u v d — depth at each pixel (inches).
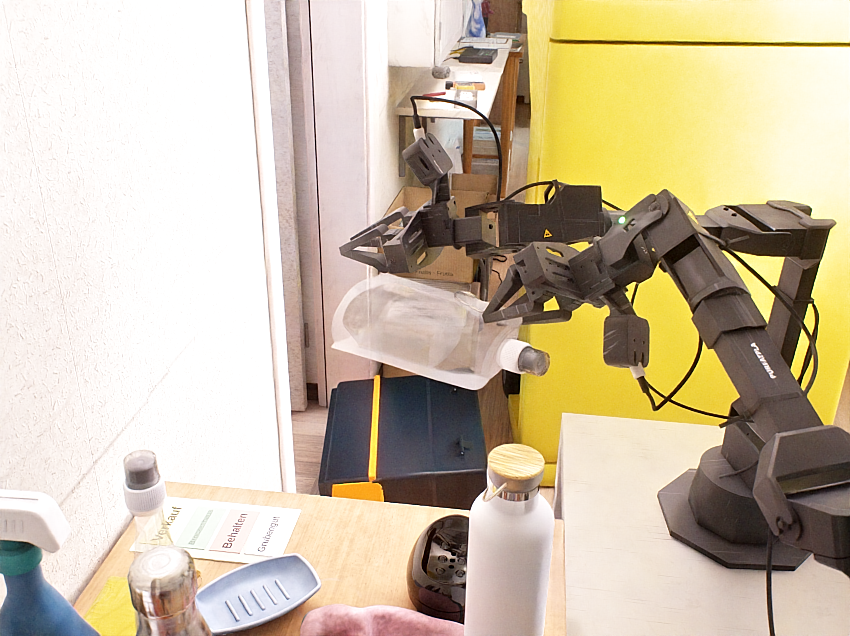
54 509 25.38
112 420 38.50
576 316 82.60
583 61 72.41
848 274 80.65
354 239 38.84
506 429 101.74
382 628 33.41
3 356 30.13
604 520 46.30
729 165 76.21
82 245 34.83
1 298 29.77
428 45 97.98
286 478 67.07
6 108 29.31
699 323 28.27
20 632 26.29
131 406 40.28
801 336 83.44
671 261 30.16
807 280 39.59
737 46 71.96
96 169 35.51
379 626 33.34
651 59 72.34
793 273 40.00
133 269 39.44
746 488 43.81
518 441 92.18
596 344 83.89
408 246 36.41
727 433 45.78
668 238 29.67
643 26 71.21
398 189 114.54
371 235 37.85
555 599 36.07
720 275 28.34
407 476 79.01
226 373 52.87
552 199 38.04
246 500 41.71
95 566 37.99
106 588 36.11
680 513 46.40
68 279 33.97
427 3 96.00
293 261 95.28
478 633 29.70
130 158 38.39
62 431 34.37
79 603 35.51
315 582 35.70
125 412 39.71
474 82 117.88
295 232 94.19
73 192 33.88
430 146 36.62
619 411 87.16
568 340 83.71
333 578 36.98
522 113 258.45
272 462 64.37
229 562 37.79
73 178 33.80
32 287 31.56
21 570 25.50
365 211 93.14
